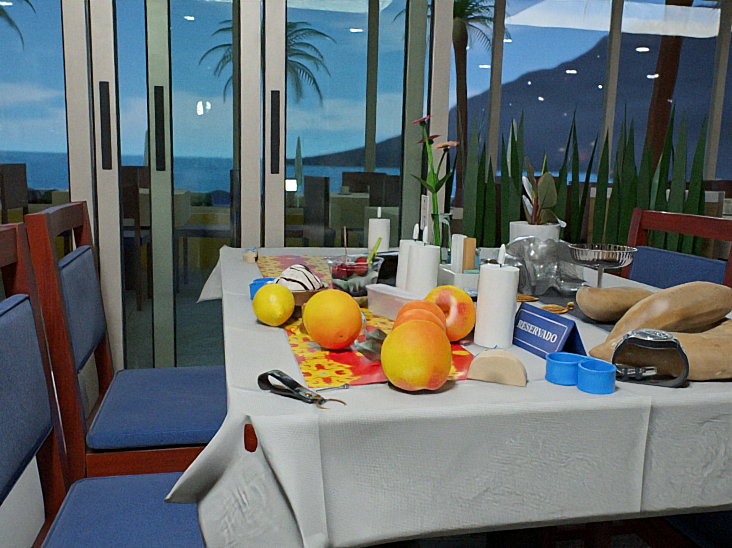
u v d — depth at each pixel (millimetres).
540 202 1512
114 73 1749
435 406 645
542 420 664
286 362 798
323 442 621
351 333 829
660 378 777
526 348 881
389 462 644
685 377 735
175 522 967
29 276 1011
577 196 2464
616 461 692
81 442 1264
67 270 1297
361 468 641
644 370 755
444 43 1917
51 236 1218
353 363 795
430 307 845
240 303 1113
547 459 674
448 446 649
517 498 673
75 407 1252
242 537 626
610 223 2491
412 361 681
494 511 670
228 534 633
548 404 661
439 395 697
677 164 2437
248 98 1828
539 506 680
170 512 988
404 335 692
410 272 1093
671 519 1047
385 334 851
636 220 1880
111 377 1624
